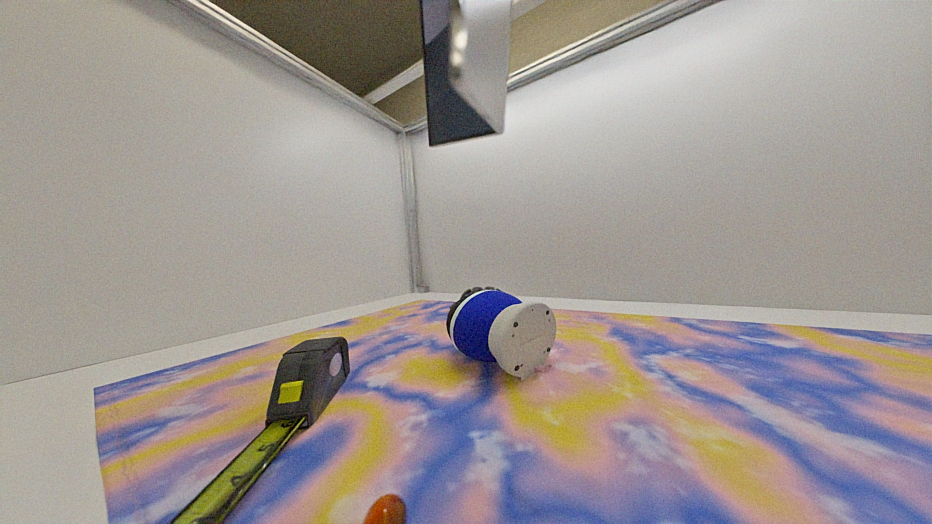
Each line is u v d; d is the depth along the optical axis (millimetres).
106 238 400
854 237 449
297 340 445
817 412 192
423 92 1591
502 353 239
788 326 388
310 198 693
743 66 520
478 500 137
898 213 425
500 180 827
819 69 467
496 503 135
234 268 535
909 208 419
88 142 394
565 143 714
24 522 138
